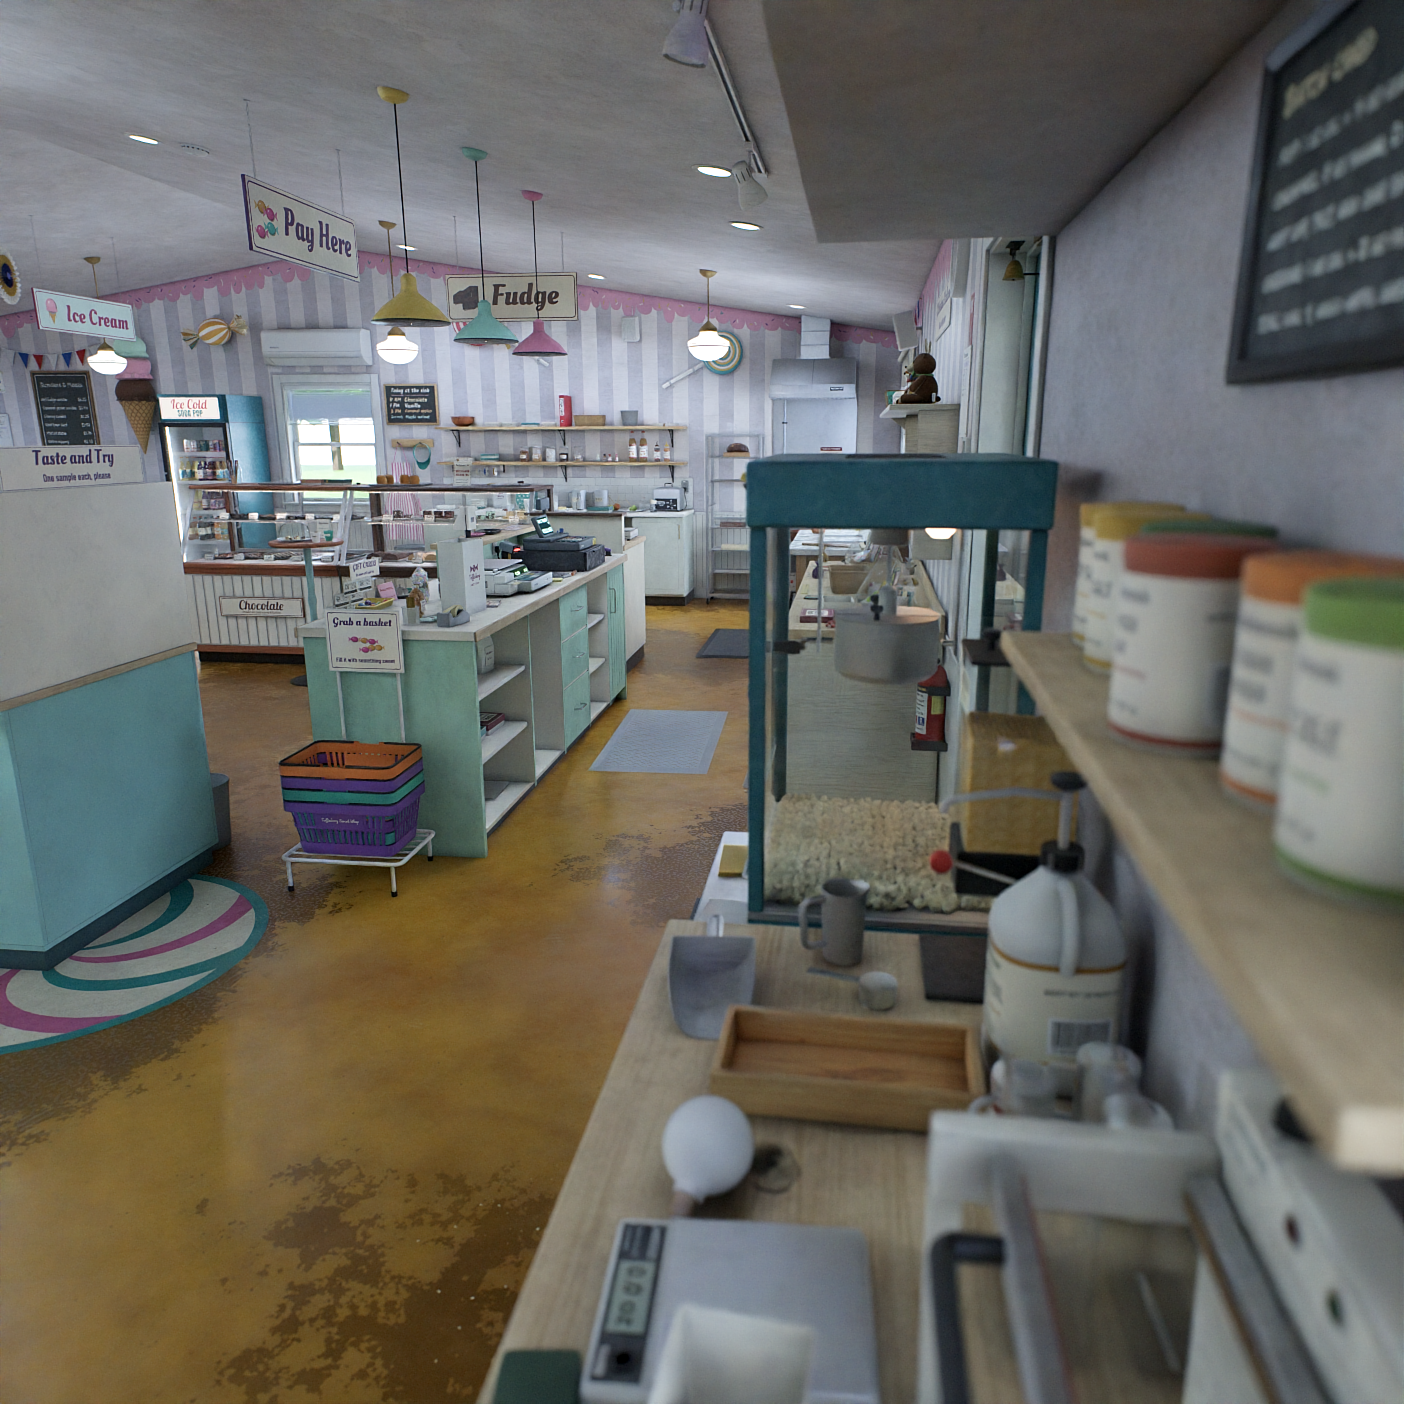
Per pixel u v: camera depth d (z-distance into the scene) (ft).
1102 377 5.184
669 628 29.664
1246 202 3.146
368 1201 7.599
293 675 24.036
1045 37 3.286
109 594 11.475
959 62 3.497
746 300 29.983
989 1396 2.815
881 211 5.822
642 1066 4.254
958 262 12.275
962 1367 1.905
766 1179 3.614
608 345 33.538
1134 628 2.422
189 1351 6.398
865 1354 2.776
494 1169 7.912
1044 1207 2.440
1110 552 3.136
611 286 32.167
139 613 11.955
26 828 10.445
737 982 4.840
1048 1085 3.559
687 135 12.666
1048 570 6.467
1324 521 2.663
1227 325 3.426
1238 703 2.093
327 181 20.780
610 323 33.363
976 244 11.509
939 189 5.307
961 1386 1.865
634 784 16.504
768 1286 2.993
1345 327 2.550
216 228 29.734
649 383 33.649
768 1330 2.372
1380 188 2.408
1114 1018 3.977
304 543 22.225
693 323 33.014
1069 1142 2.396
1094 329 5.406
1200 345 3.692
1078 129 4.283
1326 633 1.637
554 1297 3.132
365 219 25.721
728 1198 3.526
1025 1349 1.929
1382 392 2.395
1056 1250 3.306
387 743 13.200
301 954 11.177
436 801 13.551
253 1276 6.947
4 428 37.068
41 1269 7.036
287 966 10.929
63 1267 7.049
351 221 17.711
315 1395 6.098
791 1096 3.890
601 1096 4.066
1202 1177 2.344
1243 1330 1.994
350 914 12.094
